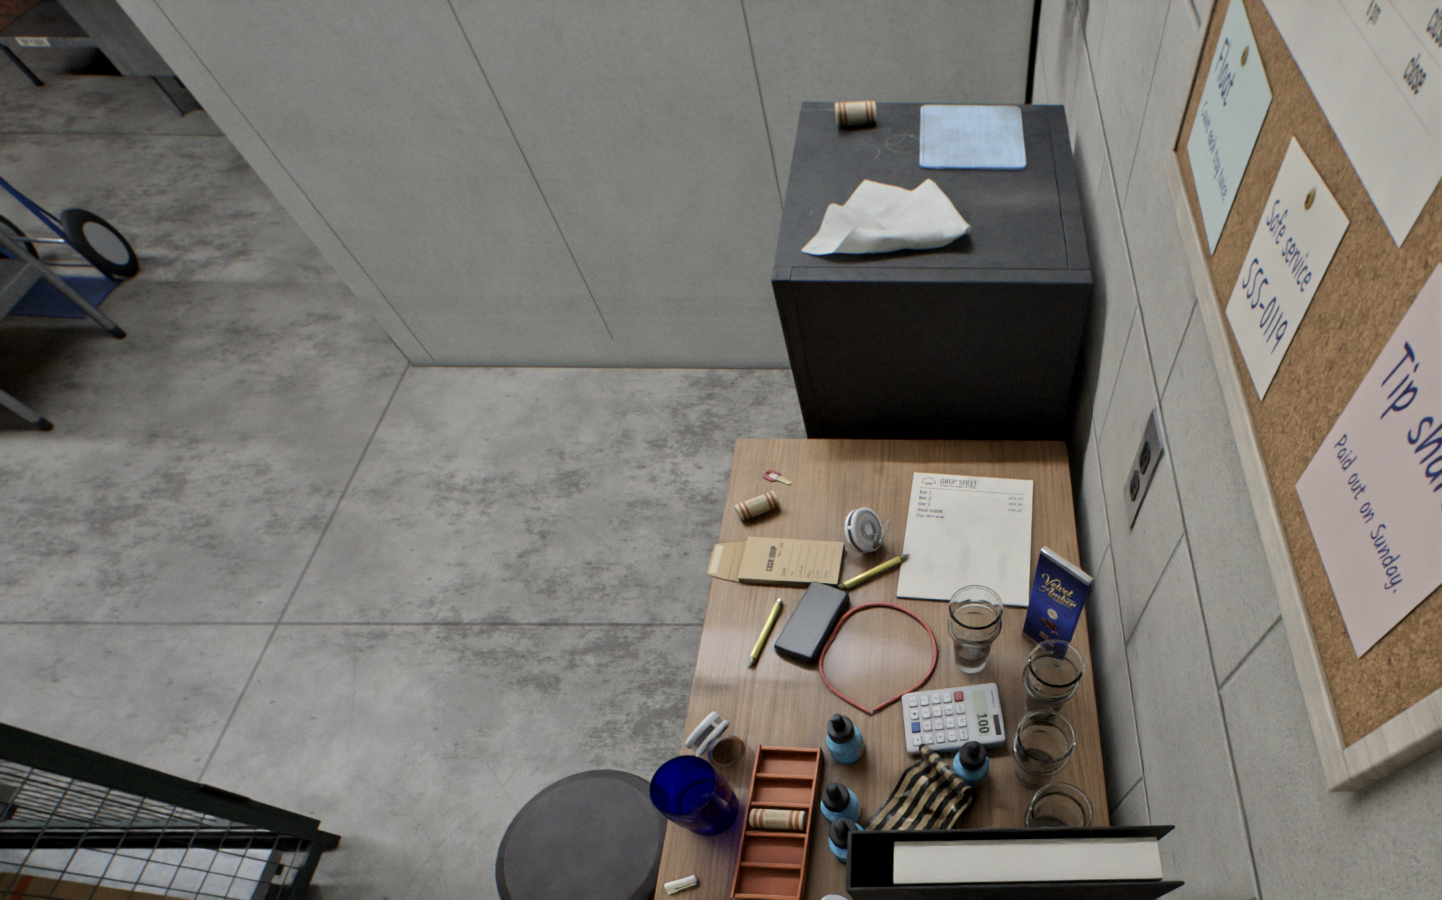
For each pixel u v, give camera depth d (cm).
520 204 175.5
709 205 175.9
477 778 158.4
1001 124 99.4
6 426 205.8
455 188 172.0
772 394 215.8
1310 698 36.5
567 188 172.1
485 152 164.8
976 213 90.1
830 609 85.9
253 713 165.0
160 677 169.0
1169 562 63.4
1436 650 27.7
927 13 142.2
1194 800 57.3
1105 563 87.8
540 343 211.9
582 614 178.6
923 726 79.2
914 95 154.9
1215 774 52.9
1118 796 81.5
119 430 205.6
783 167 168.0
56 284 206.7
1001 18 143.0
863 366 94.6
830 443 101.0
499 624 177.0
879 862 52.8
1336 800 36.8
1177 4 61.2
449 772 159.0
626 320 205.0
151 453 201.7
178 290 234.9
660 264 189.7
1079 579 69.7
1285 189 39.5
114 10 251.1
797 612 85.6
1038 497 96.9
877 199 90.7
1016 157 95.5
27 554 185.0
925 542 92.4
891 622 87.3
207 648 172.8
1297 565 38.4
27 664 170.2
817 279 83.5
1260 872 45.5
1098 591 91.6
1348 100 33.5
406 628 176.1
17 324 226.2
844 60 149.2
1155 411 67.1
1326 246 35.3
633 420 210.0
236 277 238.4
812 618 85.2
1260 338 42.6
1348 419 33.4
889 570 90.9
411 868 149.1
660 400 214.0
